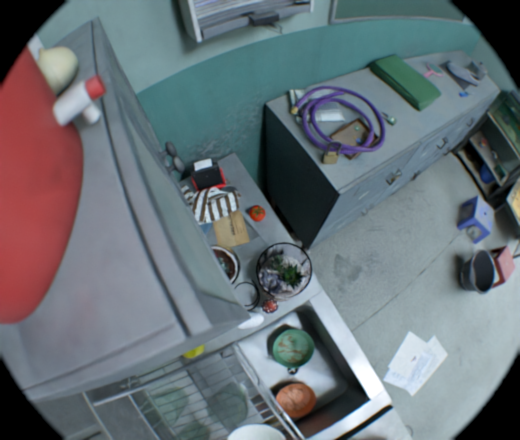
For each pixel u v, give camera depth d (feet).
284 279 2.632
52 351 0.438
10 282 0.338
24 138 0.319
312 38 2.446
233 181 3.438
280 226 3.218
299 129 2.920
